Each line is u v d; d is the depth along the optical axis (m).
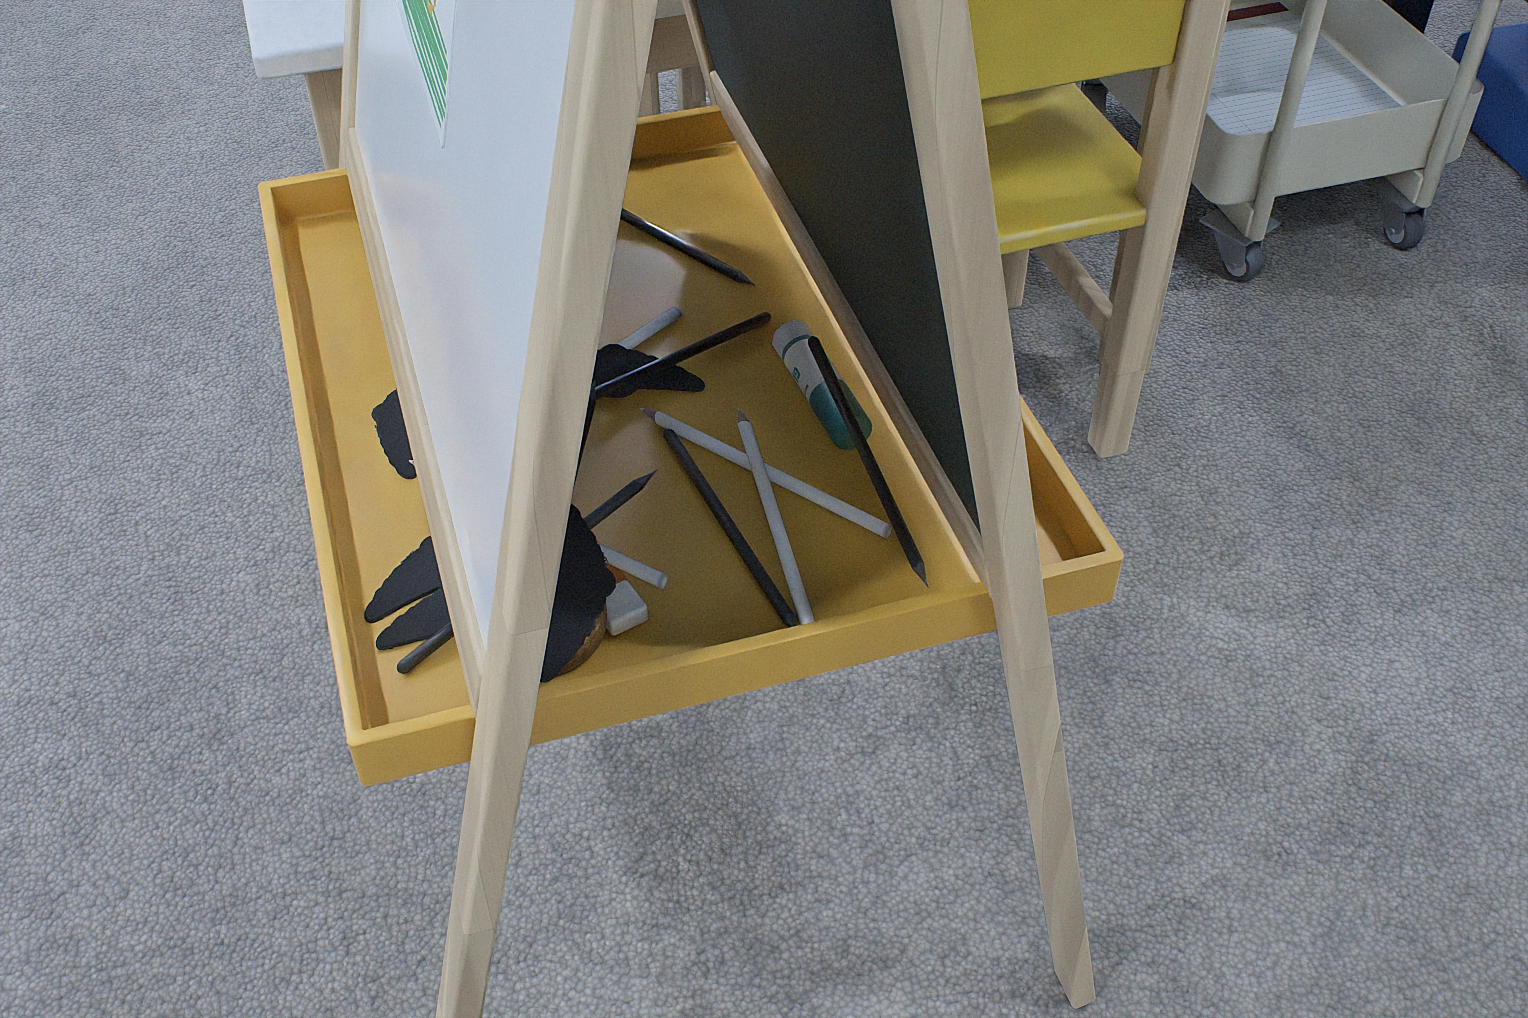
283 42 1.071
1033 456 0.896
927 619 0.810
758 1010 1.114
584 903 1.175
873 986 1.127
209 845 1.211
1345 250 1.738
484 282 0.699
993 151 1.371
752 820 1.225
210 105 1.958
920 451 0.849
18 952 1.147
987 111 1.417
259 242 1.757
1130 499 1.468
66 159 1.876
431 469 0.832
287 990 1.126
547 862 1.199
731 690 0.801
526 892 1.181
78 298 1.688
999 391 0.657
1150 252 1.337
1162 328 1.644
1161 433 1.531
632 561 0.837
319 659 1.339
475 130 0.699
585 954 1.145
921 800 1.237
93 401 1.571
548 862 1.199
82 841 1.213
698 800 1.238
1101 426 1.485
